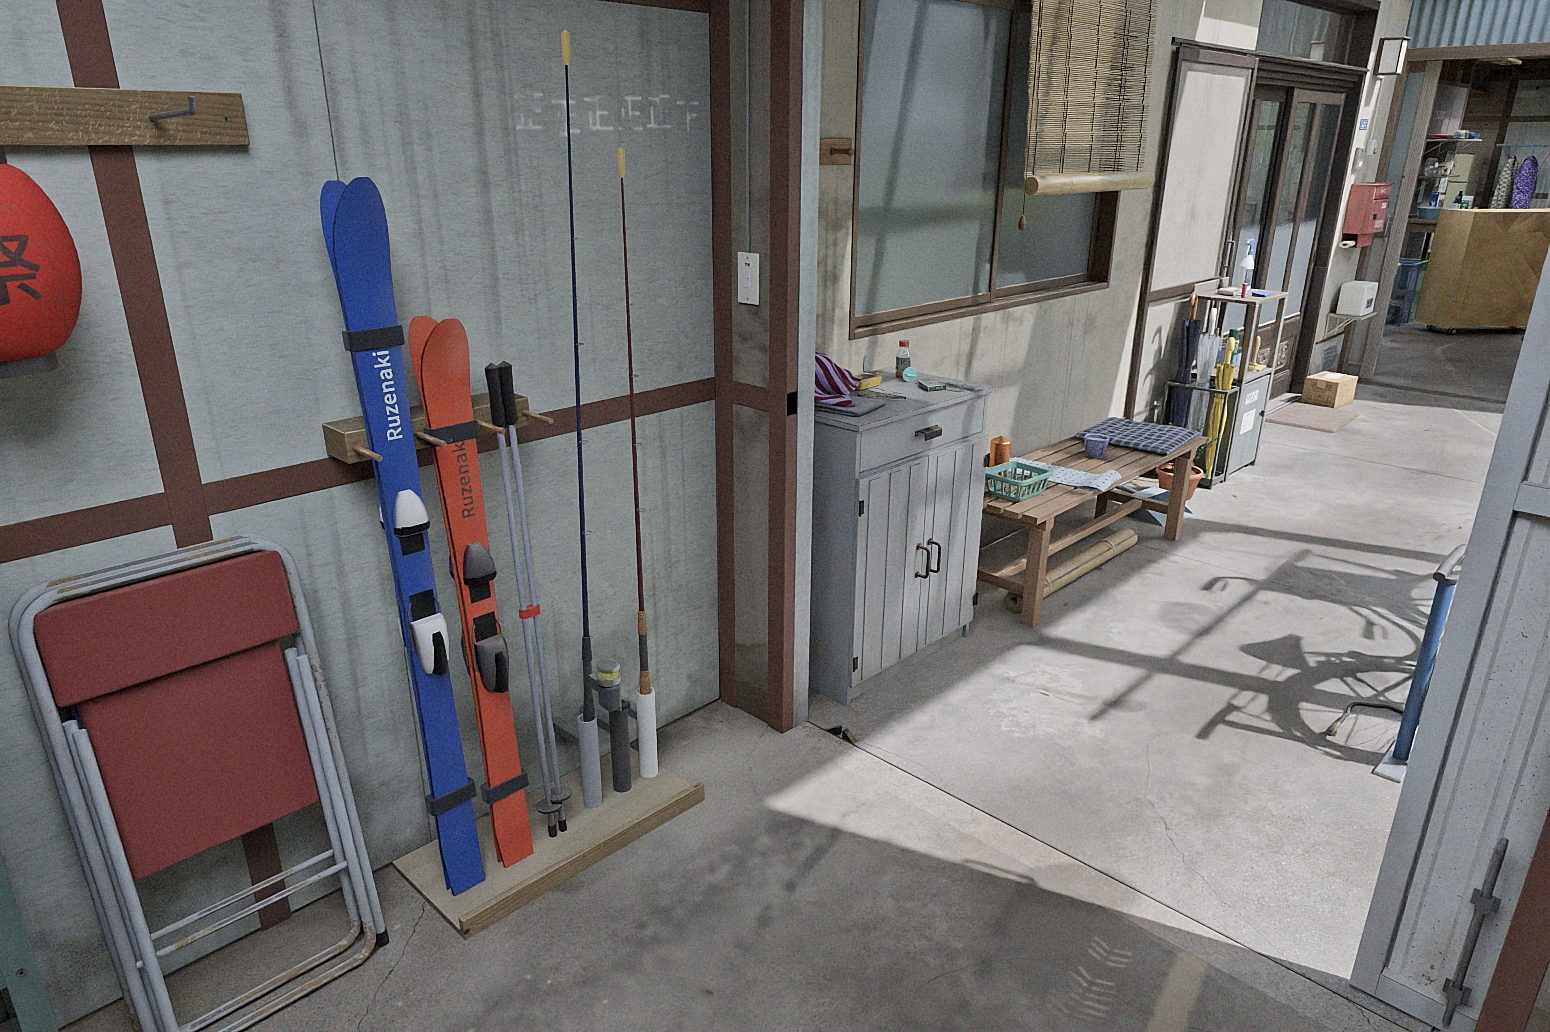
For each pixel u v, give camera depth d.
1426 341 8.298
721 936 2.078
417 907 2.152
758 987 1.954
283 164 1.745
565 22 2.055
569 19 2.060
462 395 1.963
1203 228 4.804
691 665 2.821
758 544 2.657
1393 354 7.793
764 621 2.720
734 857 2.306
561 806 2.318
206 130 1.629
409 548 1.933
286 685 1.892
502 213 2.062
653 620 2.669
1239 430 4.821
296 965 1.969
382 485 1.878
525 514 2.121
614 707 2.273
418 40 1.855
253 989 1.911
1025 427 4.065
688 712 2.856
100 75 1.528
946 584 3.121
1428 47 6.133
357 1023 1.870
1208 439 4.567
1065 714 2.887
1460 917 1.797
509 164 2.046
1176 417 4.817
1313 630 3.391
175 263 1.665
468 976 1.976
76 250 1.432
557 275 2.192
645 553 2.587
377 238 1.776
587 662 2.305
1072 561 3.728
